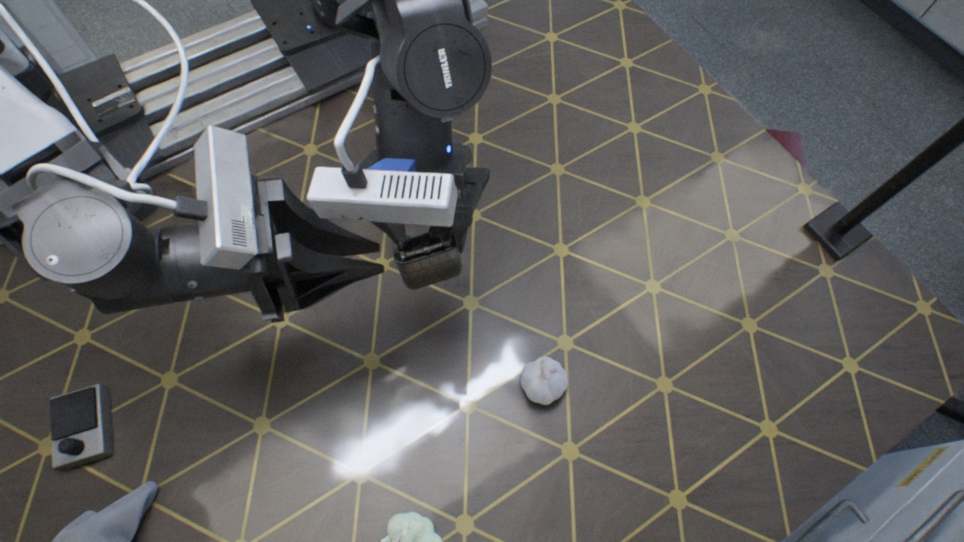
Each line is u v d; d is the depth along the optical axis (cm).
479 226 73.6
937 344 68.6
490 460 61.4
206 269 40.9
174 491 59.1
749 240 73.9
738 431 63.5
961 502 59.4
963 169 176.2
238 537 57.5
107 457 60.3
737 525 59.4
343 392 64.0
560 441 62.5
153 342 65.8
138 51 186.5
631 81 84.8
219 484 59.5
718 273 71.7
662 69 86.0
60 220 33.4
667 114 82.3
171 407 62.7
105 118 72.2
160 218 72.7
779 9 203.8
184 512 58.3
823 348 67.9
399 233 51.3
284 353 65.7
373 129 79.6
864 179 173.4
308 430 62.2
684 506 60.0
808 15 202.9
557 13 90.3
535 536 58.4
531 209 74.9
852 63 193.7
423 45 32.1
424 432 62.4
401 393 64.2
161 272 40.2
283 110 78.9
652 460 61.9
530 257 71.9
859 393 65.7
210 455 60.7
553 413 63.7
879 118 183.8
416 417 63.1
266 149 77.7
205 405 62.9
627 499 60.1
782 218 75.5
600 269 71.5
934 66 194.3
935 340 68.8
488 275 70.7
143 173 74.0
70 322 66.5
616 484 60.7
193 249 40.7
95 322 66.6
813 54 194.9
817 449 62.9
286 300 45.2
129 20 192.2
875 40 198.7
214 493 59.2
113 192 32.2
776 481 61.3
